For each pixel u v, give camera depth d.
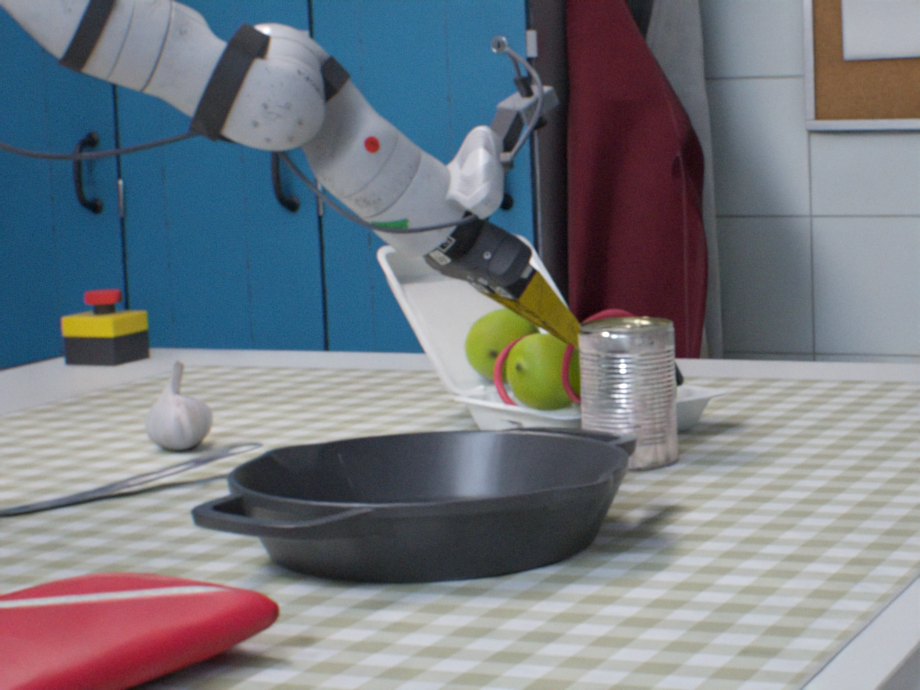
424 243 1.634
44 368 2.328
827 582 1.275
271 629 1.200
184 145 2.789
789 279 3.086
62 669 1.025
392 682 1.090
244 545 1.417
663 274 2.713
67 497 1.574
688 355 2.650
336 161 1.582
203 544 1.423
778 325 3.101
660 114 2.692
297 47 1.555
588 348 1.637
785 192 3.069
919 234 3.017
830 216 3.055
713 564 1.329
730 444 1.744
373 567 1.291
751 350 3.120
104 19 1.473
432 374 2.192
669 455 1.653
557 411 1.821
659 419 1.642
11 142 2.873
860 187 3.034
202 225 2.797
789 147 3.058
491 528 1.286
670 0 2.907
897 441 1.737
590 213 2.695
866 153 3.024
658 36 2.848
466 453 1.511
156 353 2.429
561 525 1.317
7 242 2.897
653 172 2.699
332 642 1.169
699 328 2.707
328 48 2.703
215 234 2.793
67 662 1.032
